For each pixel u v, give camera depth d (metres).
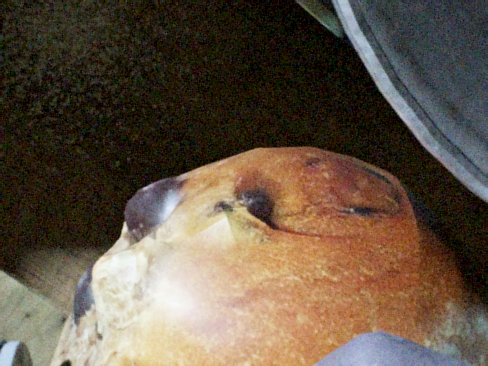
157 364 0.237
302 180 0.248
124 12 0.427
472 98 0.235
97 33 0.427
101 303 0.245
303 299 0.232
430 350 0.093
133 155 0.441
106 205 0.444
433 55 0.231
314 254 0.237
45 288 0.447
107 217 0.445
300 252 0.236
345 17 0.210
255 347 0.230
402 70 0.219
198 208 0.243
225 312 0.232
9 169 0.433
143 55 0.432
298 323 0.231
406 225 0.247
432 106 0.222
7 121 0.429
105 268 0.243
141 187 0.444
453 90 0.232
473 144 0.227
